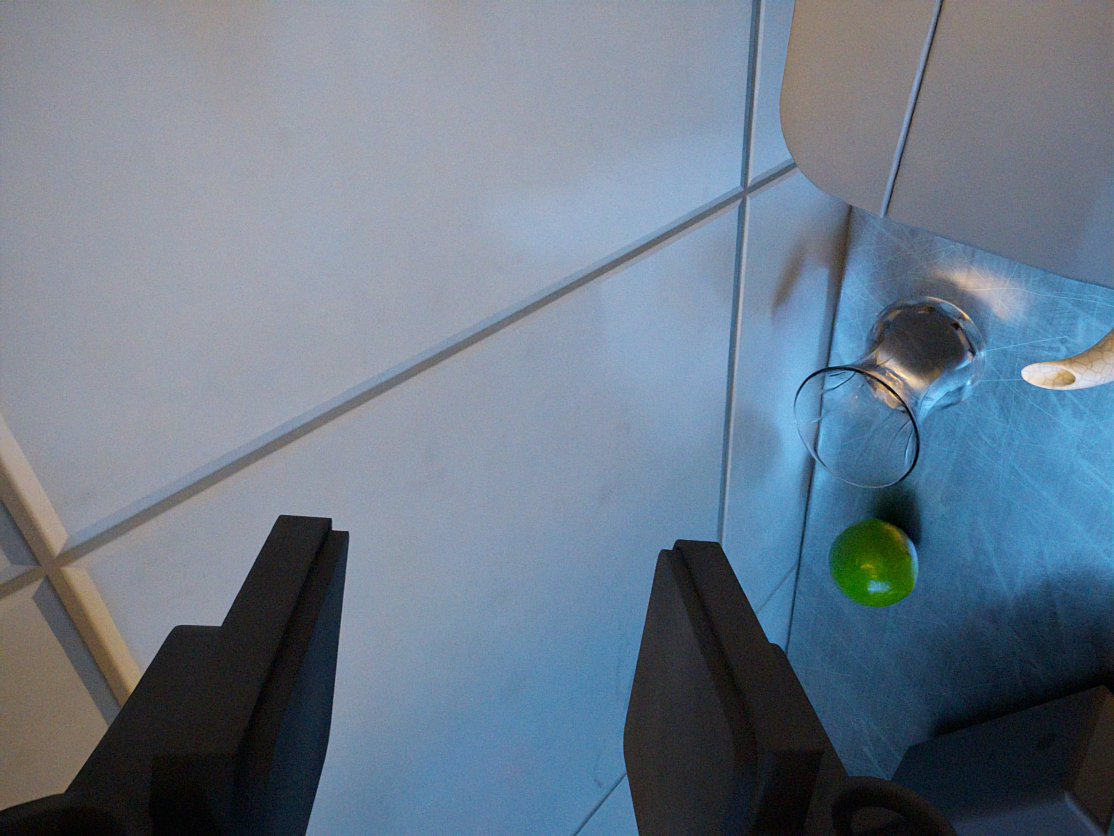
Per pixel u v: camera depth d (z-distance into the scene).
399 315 0.218
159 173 0.159
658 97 0.274
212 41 0.159
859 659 0.586
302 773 0.082
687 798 0.085
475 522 0.273
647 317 0.314
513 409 0.269
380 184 0.200
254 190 0.175
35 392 0.155
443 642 0.282
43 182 0.145
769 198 0.361
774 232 0.376
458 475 0.258
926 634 0.538
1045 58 0.132
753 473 0.457
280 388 0.197
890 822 0.071
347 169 0.191
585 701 0.385
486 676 0.311
